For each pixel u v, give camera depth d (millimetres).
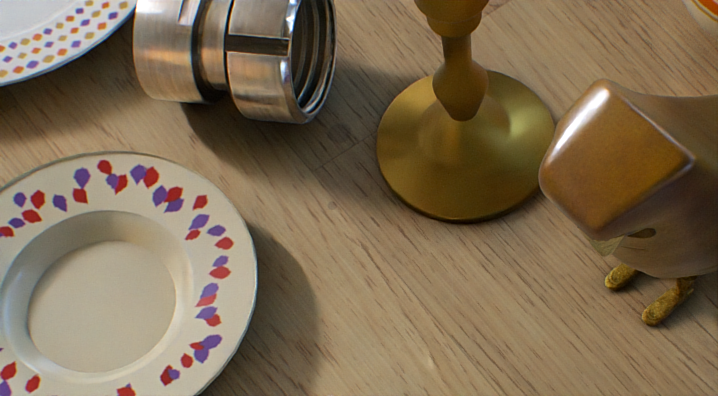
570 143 622
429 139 768
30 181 766
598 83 626
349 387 729
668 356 728
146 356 732
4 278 747
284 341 742
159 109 806
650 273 690
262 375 734
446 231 765
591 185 616
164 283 753
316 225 770
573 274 750
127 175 766
